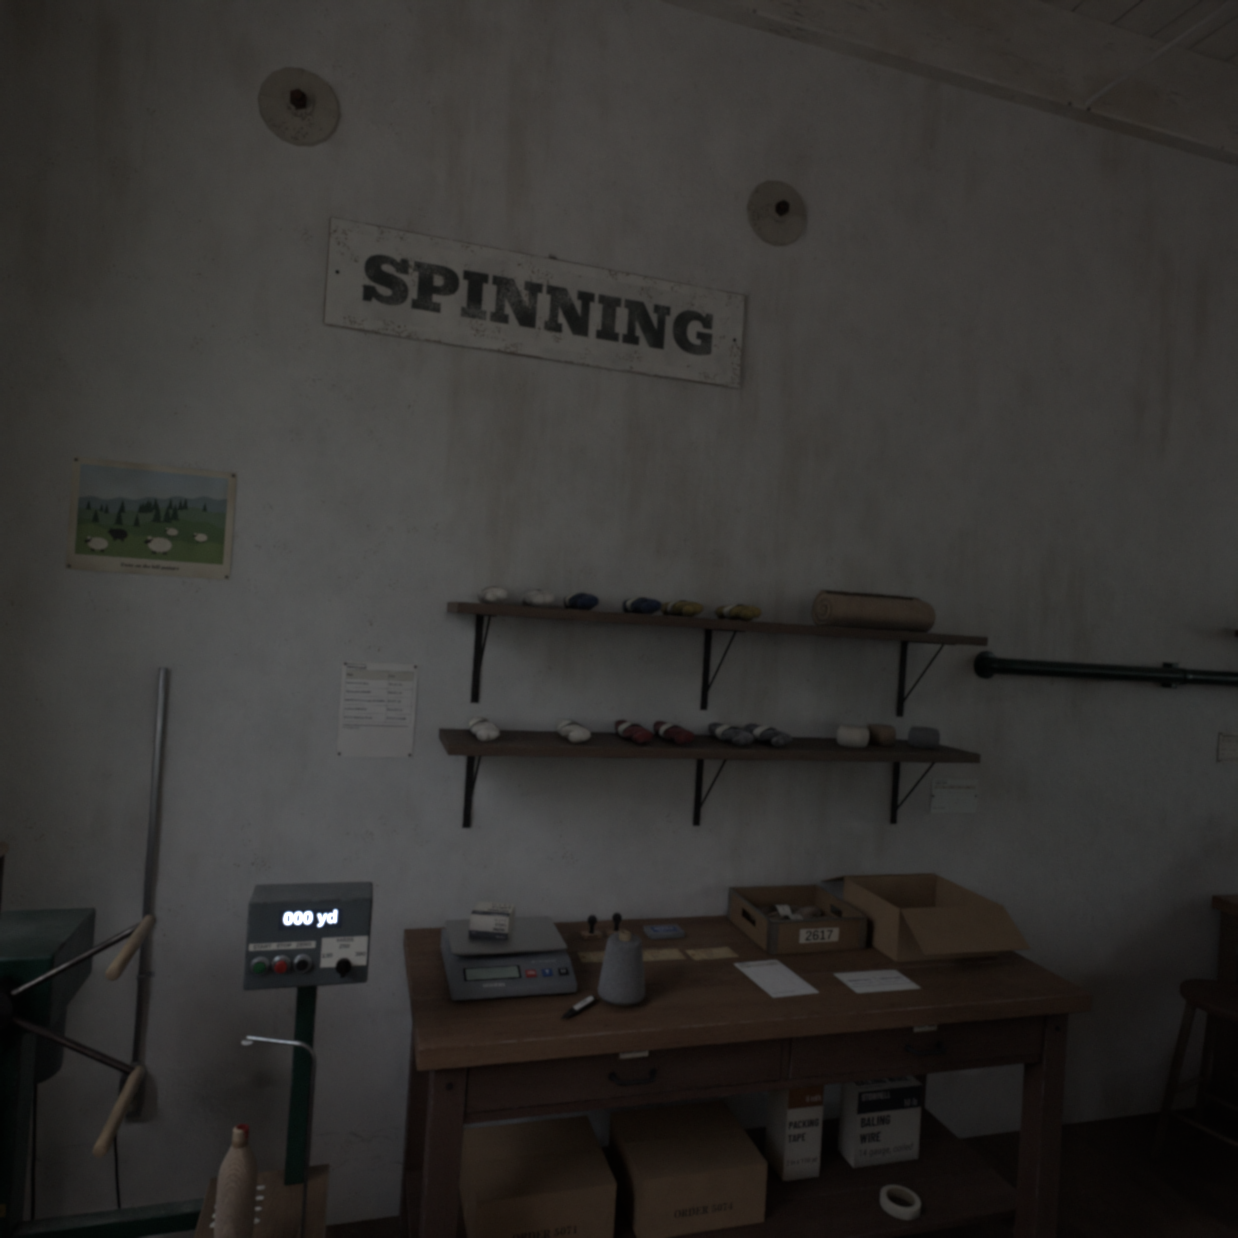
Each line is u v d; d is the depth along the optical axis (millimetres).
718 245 2766
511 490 2581
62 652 2244
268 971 1701
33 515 2221
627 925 2628
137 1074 1615
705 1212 2249
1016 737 3134
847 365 2910
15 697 2215
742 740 2522
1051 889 3189
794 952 2489
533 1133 2362
